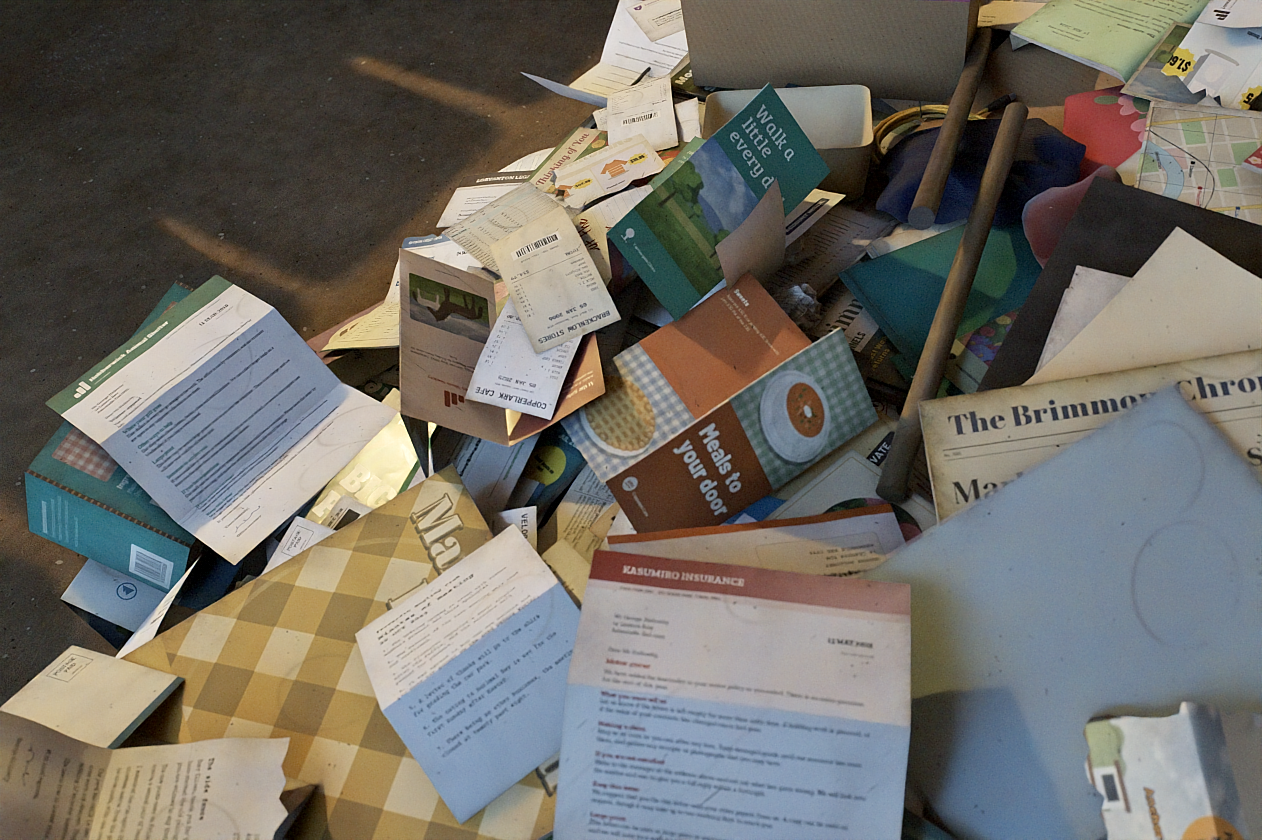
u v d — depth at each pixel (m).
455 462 0.992
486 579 0.837
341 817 0.784
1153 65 1.074
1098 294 0.872
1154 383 0.789
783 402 0.839
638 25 1.505
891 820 0.671
